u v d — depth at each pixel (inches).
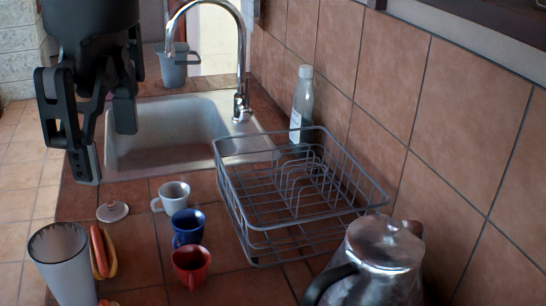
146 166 49.64
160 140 53.21
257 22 55.26
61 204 32.53
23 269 68.88
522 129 18.09
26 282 66.30
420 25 24.90
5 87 130.23
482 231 21.42
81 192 34.17
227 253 29.12
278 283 26.87
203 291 25.92
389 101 28.81
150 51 183.65
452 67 22.28
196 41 108.12
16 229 78.03
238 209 33.55
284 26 46.09
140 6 186.22
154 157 51.51
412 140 26.80
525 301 18.40
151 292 25.50
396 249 21.05
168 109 51.85
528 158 17.91
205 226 31.53
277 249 29.73
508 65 18.79
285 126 46.68
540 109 16.92
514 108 18.41
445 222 24.36
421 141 25.90
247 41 62.22
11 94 131.89
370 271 20.64
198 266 27.25
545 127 16.76
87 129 11.37
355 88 33.12
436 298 25.80
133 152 52.29
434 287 25.82
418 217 27.00
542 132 16.95
